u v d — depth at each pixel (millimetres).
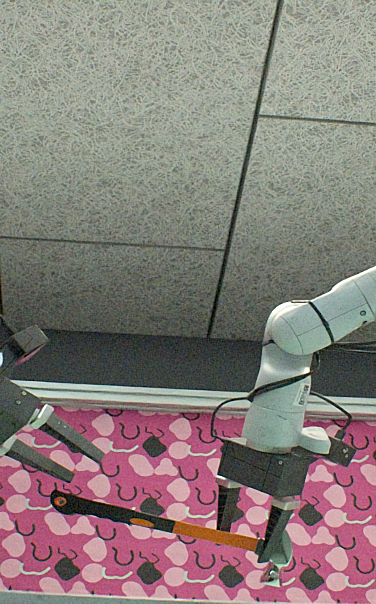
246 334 3861
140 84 2872
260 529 2505
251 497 2546
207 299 3688
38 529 2464
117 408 2638
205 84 2869
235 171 3154
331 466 2603
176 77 2850
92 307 3737
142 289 3646
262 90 2898
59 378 3761
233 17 2675
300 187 3207
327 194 3231
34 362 3786
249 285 3618
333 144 3052
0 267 3555
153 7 2652
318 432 1704
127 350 3840
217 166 3137
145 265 3535
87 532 2469
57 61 2806
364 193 3223
